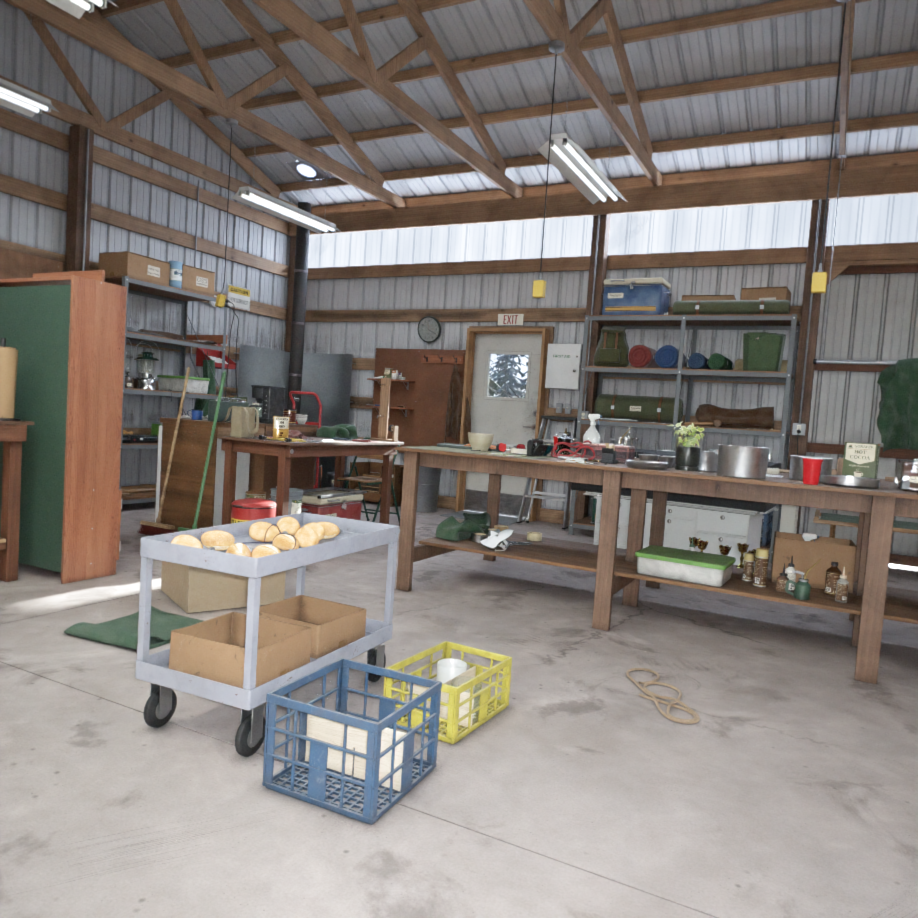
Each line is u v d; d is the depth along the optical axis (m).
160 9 6.397
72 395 3.927
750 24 5.311
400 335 8.553
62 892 1.536
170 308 7.584
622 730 2.545
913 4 4.903
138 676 2.277
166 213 7.459
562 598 4.404
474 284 8.094
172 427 5.592
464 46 6.076
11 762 2.053
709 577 3.780
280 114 7.456
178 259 7.619
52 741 2.191
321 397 8.873
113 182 6.877
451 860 1.736
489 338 7.996
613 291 6.843
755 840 1.909
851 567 3.831
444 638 3.459
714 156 6.714
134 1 6.286
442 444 4.638
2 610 3.436
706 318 6.352
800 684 3.146
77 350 3.930
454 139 6.369
